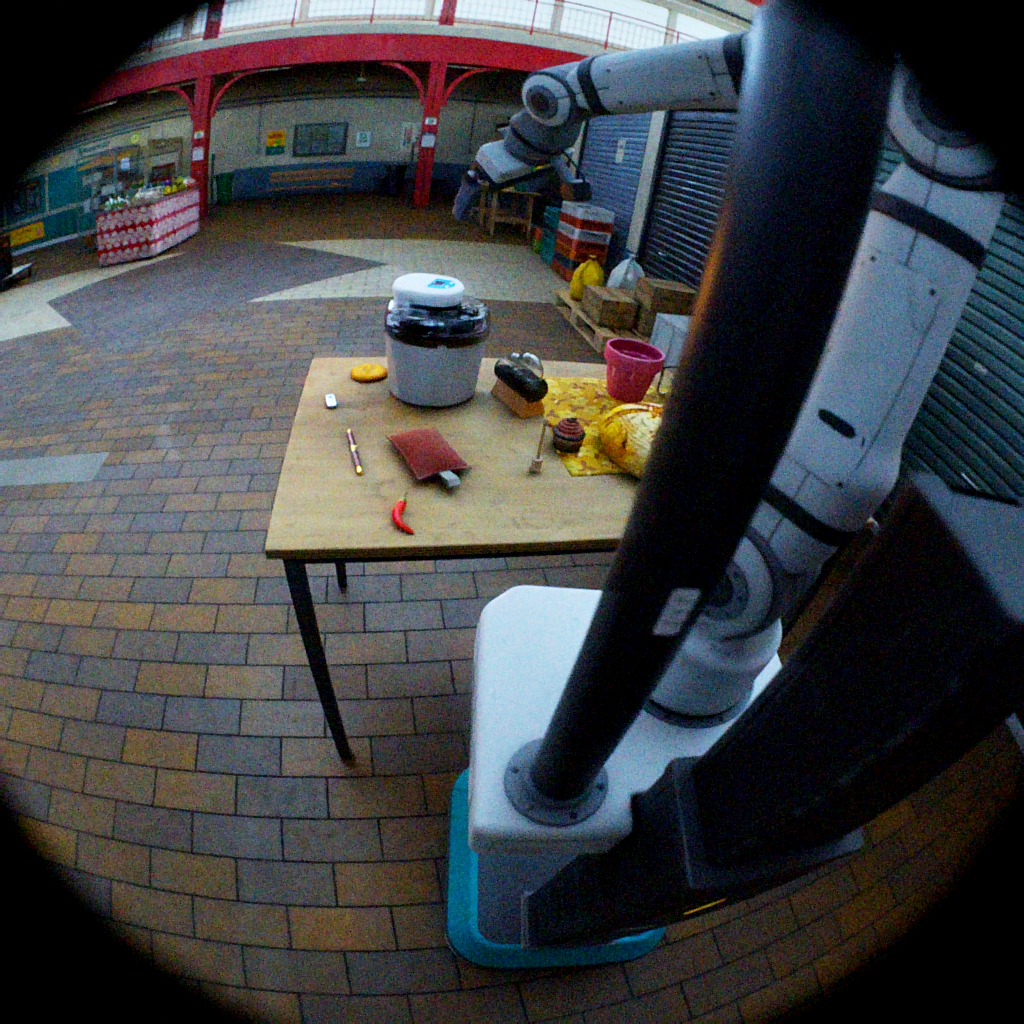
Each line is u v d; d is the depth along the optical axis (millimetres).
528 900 777
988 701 156
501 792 406
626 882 383
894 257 235
